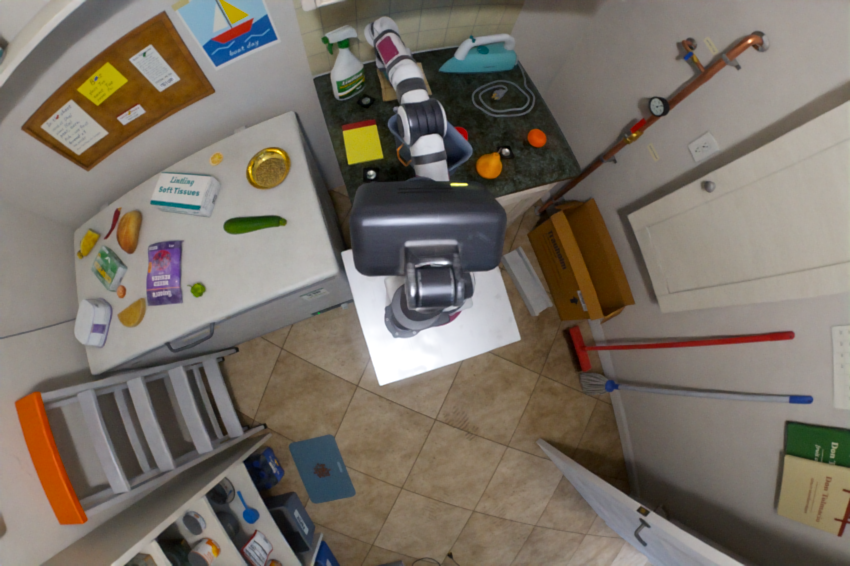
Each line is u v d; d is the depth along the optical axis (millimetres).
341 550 1573
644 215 1007
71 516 383
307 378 1667
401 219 191
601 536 1767
